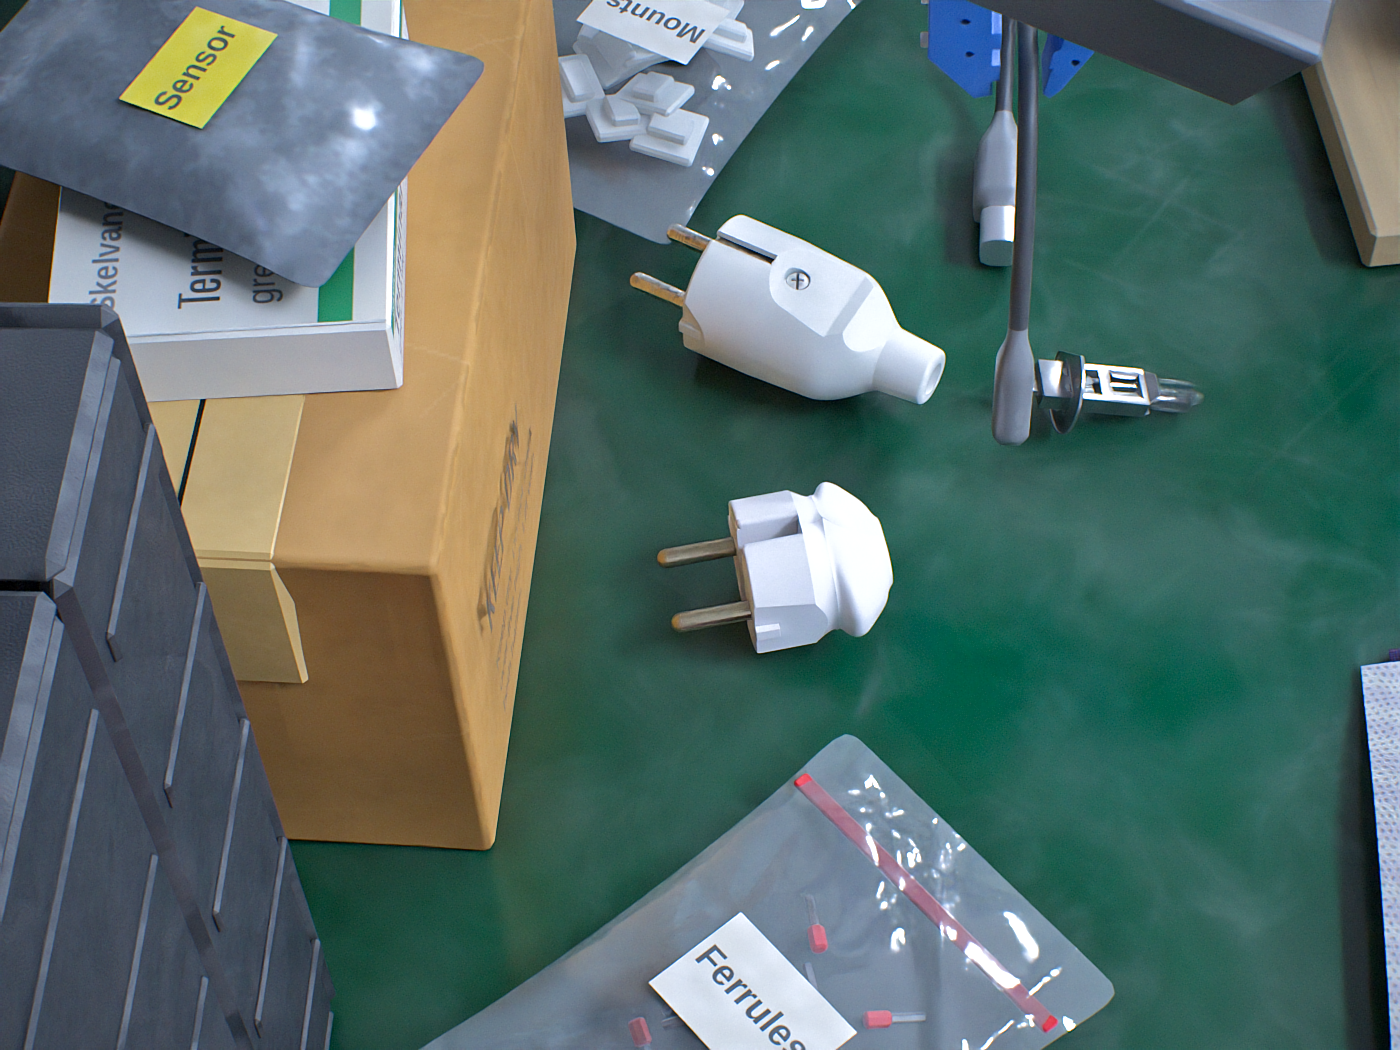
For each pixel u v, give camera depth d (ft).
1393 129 2.403
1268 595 2.184
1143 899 2.030
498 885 2.055
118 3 1.883
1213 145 2.469
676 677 2.157
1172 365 2.323
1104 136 2.480
